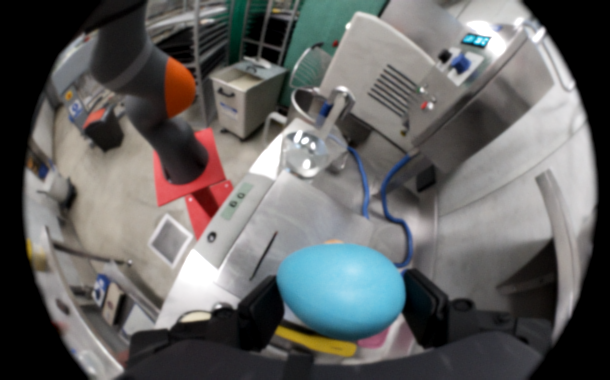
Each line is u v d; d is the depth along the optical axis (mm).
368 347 352
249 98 1074
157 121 316
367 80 552
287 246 341
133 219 902
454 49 191
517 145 234
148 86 187
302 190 407
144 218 953
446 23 392
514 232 200
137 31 65
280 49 1120
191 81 311
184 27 717
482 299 209
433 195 606
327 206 410
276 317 79
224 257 310
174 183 542
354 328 57
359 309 58
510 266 175
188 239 1049
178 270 924
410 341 314
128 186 968
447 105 195
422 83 335
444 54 209
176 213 1086
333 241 349
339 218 406
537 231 124
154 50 145
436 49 583
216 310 54
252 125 1432
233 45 1349
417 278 67
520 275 113
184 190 560
